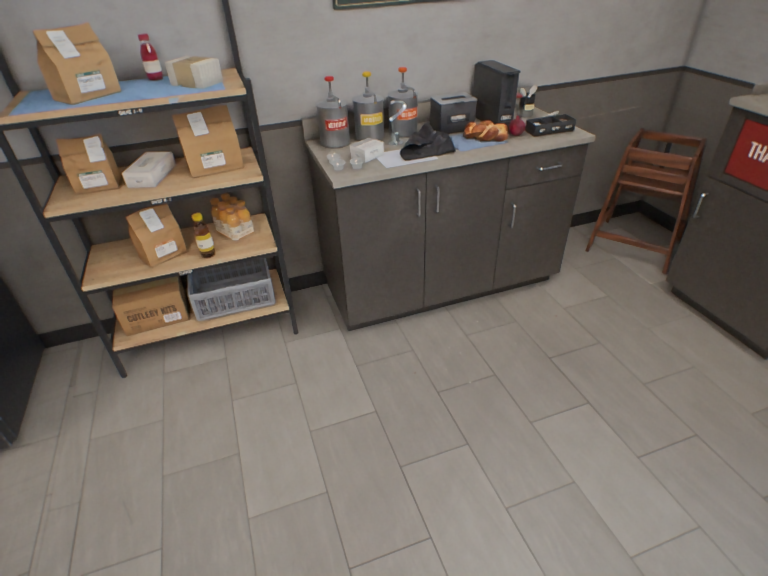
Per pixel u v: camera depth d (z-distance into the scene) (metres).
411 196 2.220
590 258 3.145
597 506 1.825
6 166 2.089
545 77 2.724
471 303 2.815
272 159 2.463
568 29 2.608
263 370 2.442
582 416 2.155
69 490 1.947
